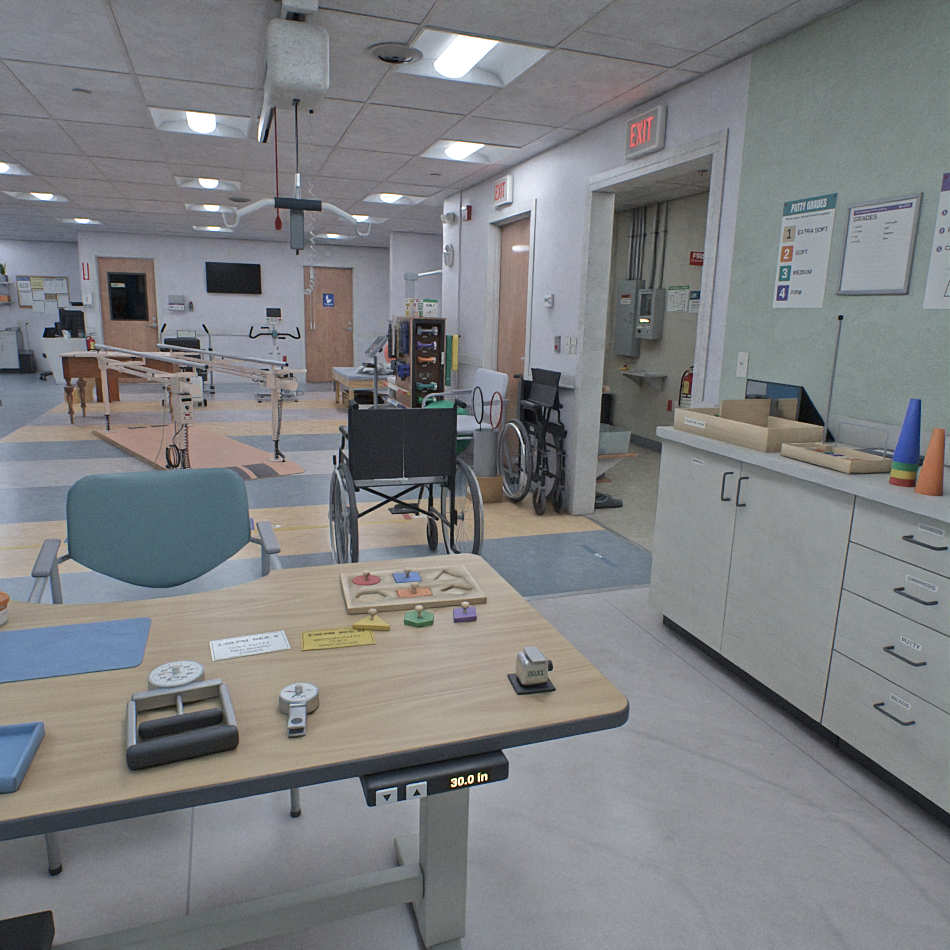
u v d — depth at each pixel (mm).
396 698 1075
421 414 3509
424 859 1428
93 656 1168
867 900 1673
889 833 1899
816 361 2824
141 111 4320
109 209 8840
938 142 2293
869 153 2542
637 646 2961
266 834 1832
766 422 2753
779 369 3017
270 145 5151
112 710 1017
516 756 2195
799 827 1915
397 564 1649
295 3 2426
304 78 2553
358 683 1115
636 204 7312
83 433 7419
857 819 1951
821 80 2727
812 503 2229
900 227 2435
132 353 6505
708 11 2694
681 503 2884
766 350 3084
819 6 2612
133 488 2030
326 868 1726
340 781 2051
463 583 1507
